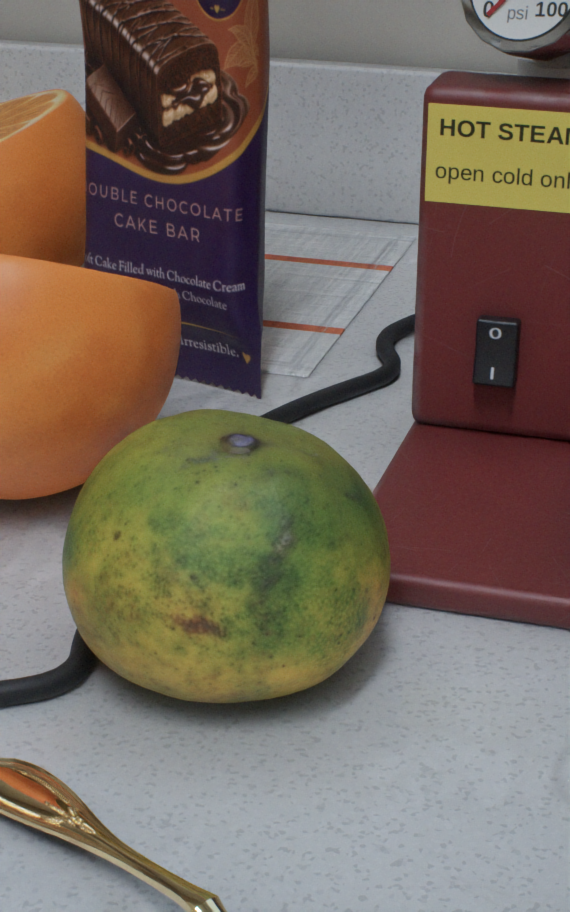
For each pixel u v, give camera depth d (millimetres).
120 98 586
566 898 363
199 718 424
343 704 430
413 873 370
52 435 489
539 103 510
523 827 385
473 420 556
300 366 634
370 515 422
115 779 401
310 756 410
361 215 801
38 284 478
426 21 770
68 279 481
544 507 509
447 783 400
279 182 806
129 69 580
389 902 362
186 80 568
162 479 409
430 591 469
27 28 826
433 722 423
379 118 780
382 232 786
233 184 574
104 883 367
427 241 536
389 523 499
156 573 400
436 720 424
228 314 593
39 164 627
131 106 585
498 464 536
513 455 542
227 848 378
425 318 546
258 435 423
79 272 483
